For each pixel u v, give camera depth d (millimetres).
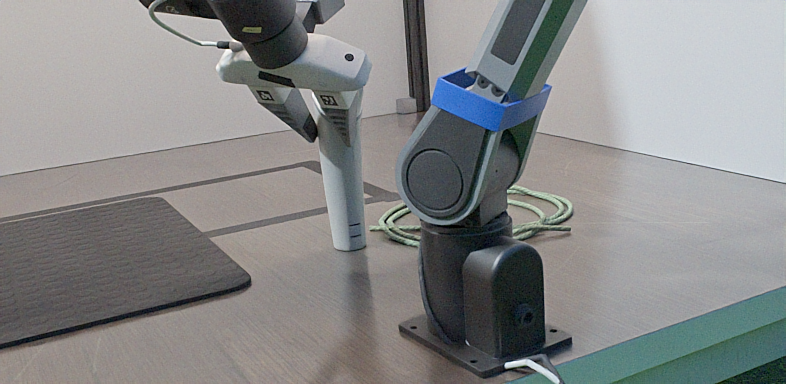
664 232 769
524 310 530
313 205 955
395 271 721
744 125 931
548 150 1145
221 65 697
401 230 834
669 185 925
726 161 963
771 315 626
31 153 1270
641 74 1058
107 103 1309
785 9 859
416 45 1516
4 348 622
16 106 1248
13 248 862
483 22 1352
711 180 932
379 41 1513
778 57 877
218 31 1370
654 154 1064
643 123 1071
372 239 814
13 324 656
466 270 542
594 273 681
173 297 688
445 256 548
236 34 622
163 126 1357
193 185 1098
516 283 529
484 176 509
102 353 600
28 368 585
